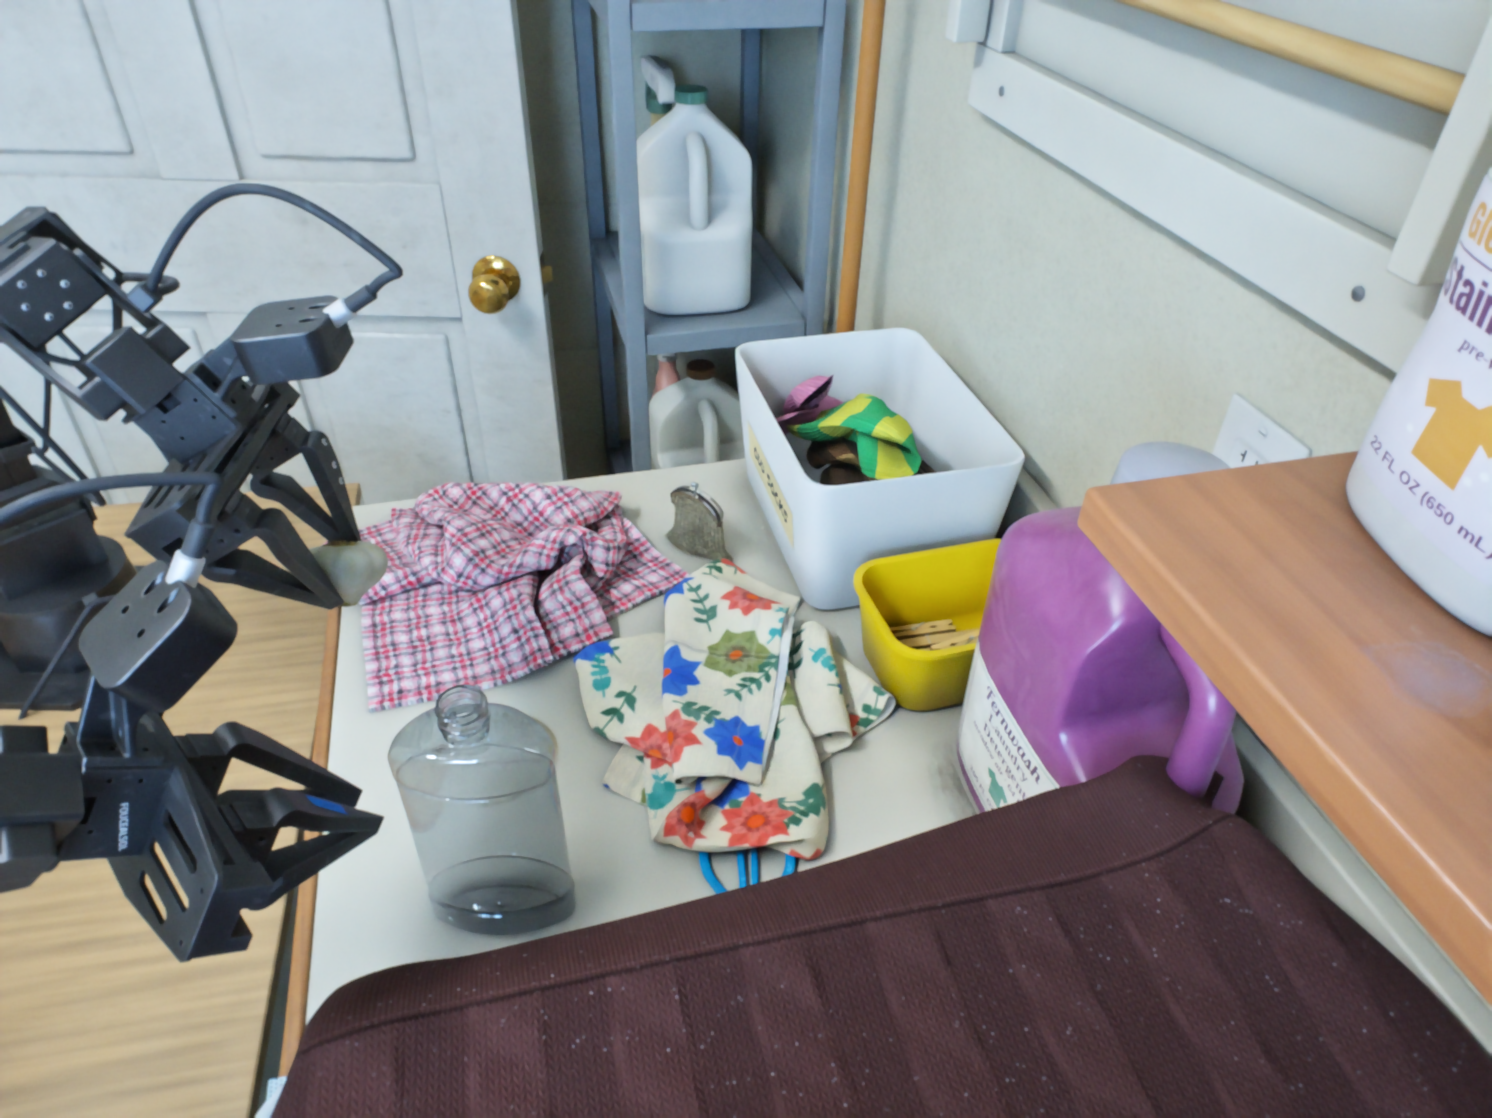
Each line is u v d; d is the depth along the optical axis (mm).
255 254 1343
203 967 735
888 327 1184
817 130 1198
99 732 408
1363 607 324
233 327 1408
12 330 487
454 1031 455
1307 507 368
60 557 940
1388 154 497
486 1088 440
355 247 1335
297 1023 586
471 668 812
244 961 739
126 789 413
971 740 708
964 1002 475
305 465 1548
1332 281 525
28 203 1304
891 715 786
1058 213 802
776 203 1561
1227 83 595
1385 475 342
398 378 1458
